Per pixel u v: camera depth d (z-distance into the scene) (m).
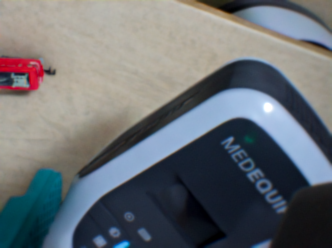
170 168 0.174
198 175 0.171
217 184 0.169
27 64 0.330
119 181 0.184
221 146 0.164
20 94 0.365
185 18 0.313
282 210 0.163
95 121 0.363
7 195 0.416
